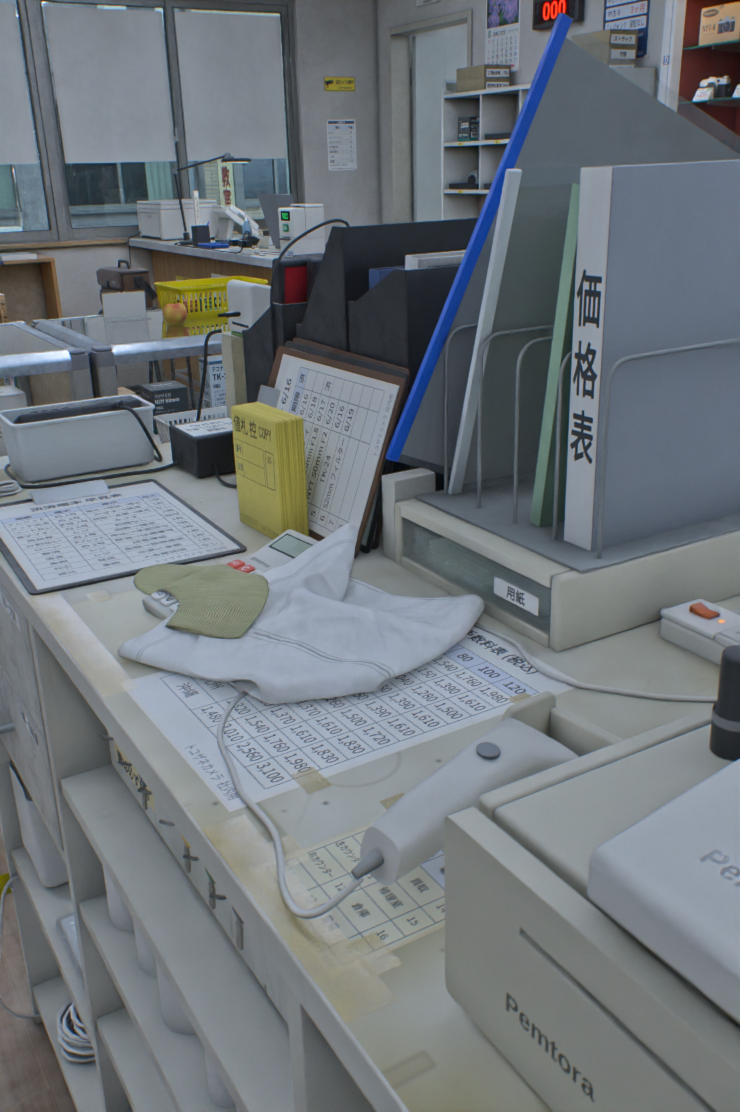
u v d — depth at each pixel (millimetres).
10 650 1137
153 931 851
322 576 902
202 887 880
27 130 5723
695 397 875
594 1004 391
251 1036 746
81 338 2518
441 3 5912
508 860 429
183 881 908
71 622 932
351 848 612
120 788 1048
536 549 875
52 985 1676
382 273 1087
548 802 461
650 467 873
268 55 6270
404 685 799
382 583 996
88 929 1104
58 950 1378
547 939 409
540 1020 427
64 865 1492
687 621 833
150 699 791
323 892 576
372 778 681
